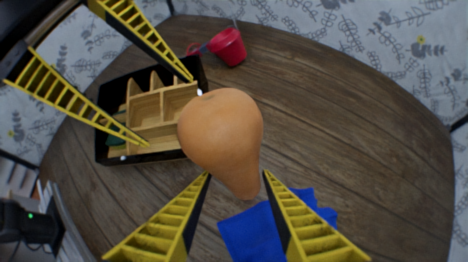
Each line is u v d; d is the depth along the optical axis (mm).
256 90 359
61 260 155
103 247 218
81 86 438
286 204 95
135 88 310
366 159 264
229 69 398
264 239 211
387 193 225
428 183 205
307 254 58
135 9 82
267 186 125
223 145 95
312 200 230
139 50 511
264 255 203
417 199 199
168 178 284
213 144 95
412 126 279
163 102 281
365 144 278
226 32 360
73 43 323
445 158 215
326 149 283
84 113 70
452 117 219
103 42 437
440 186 189
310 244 57
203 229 239
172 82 335
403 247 162
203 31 511
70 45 315
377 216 210
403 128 281
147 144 96
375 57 348
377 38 299
